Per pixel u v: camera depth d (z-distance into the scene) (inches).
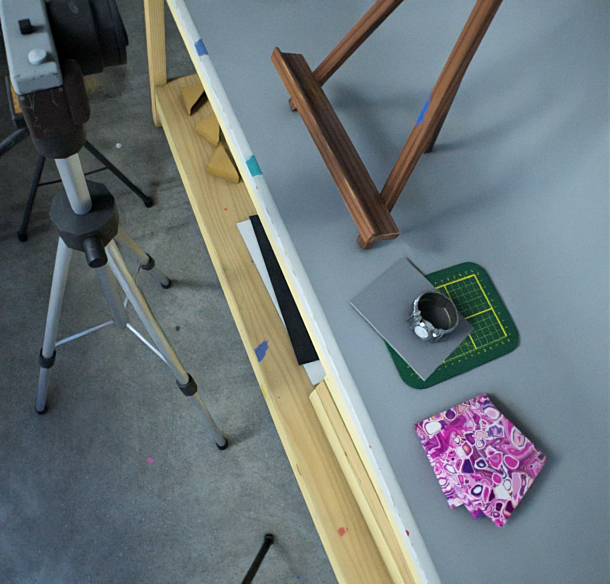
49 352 32.71
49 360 33.41
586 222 27.39
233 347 48.89
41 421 43.17
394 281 25.92
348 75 31.33
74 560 39.44
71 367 45.45
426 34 32.83
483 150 30.17
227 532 42.50
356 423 23.29
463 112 31.04
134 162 54.84
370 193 24.17
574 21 25.77
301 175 27.65
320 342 24.64
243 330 44.16
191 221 53.25
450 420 23.45
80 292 48.27
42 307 47.04
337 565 38.05
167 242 51.86
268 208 26.54
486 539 21.91
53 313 28.41
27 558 38.79
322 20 33.06
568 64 27.00
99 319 47.61
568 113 27.68
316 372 42.52
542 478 23.45
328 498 38.98
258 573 41.63
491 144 30.16
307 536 43.48
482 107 30.72
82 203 20.86
